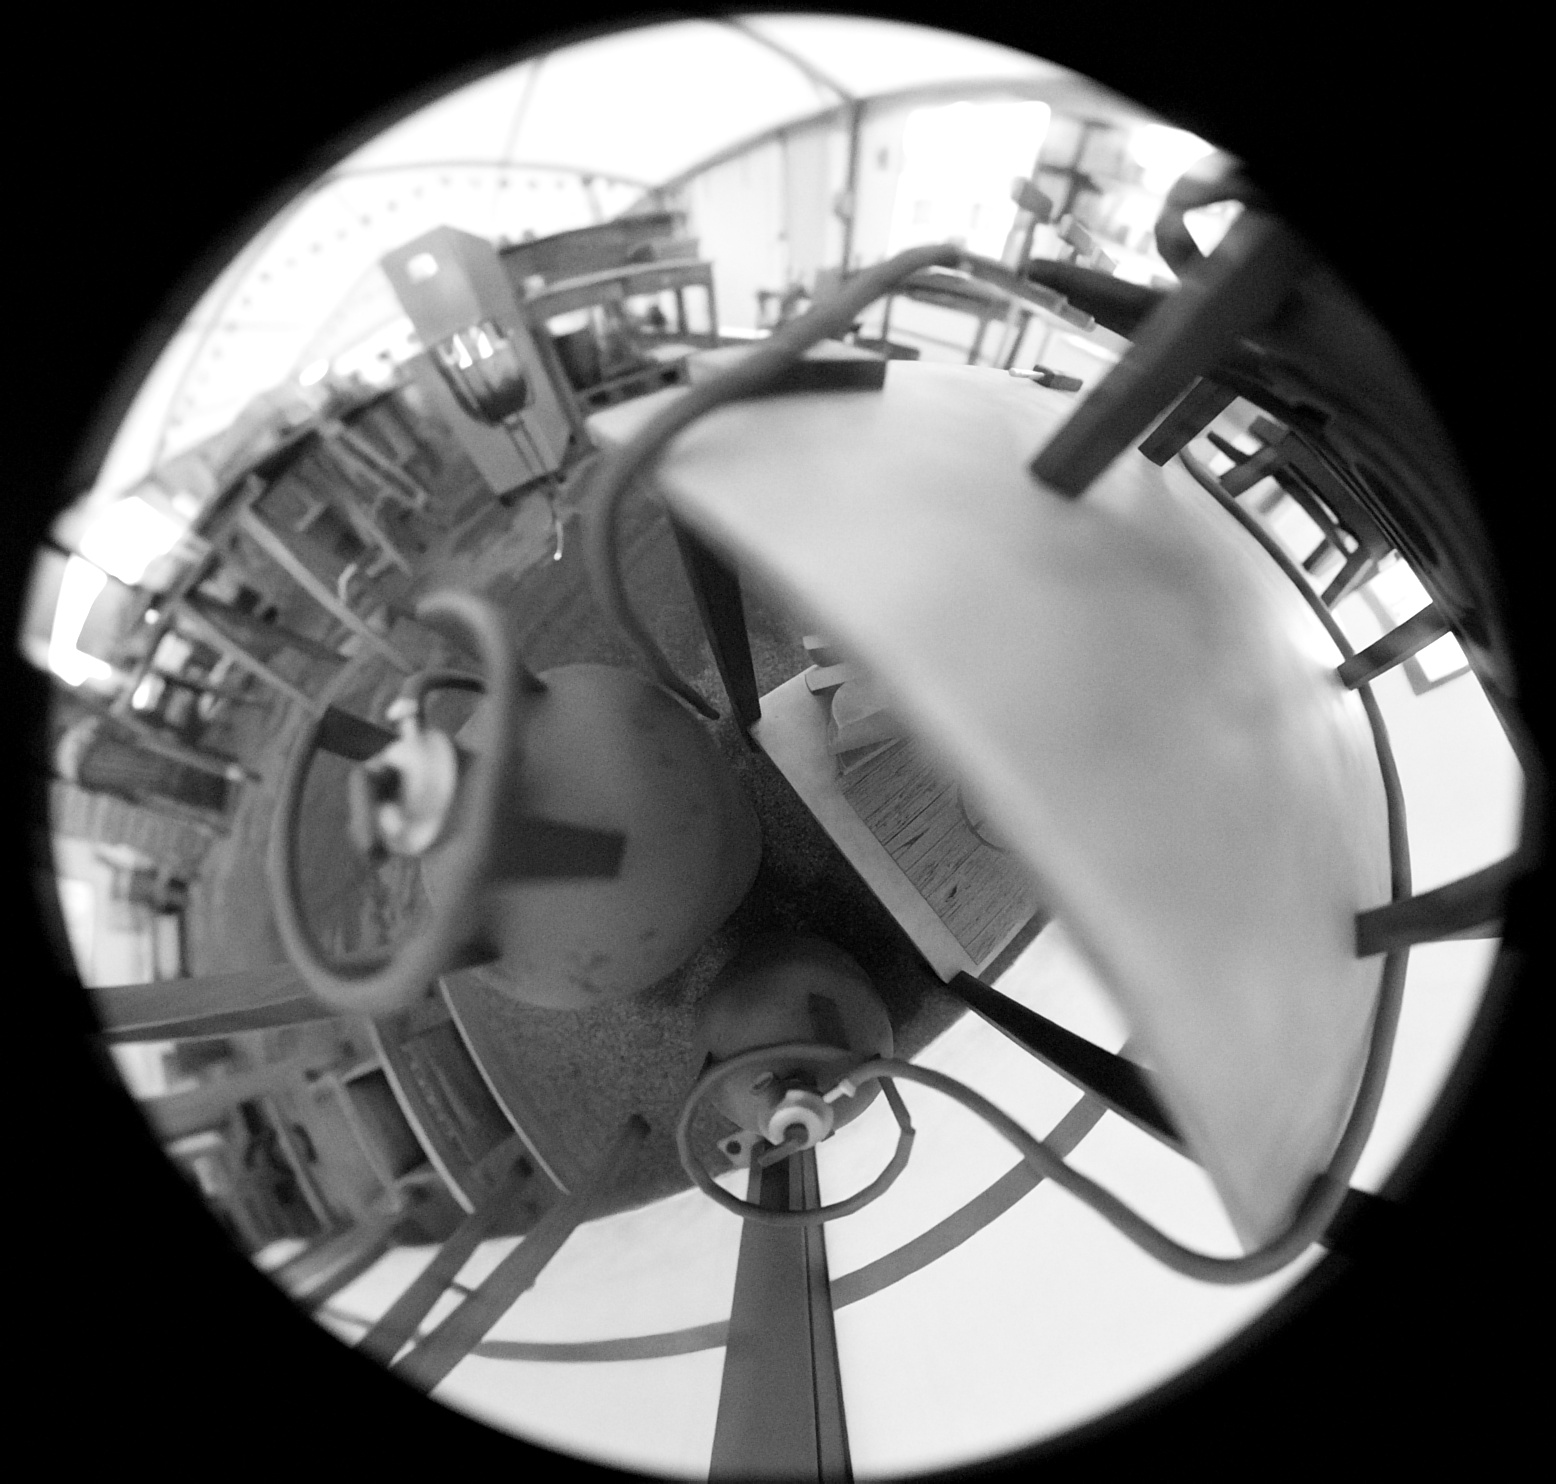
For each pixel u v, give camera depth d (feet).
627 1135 1.201
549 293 1.955
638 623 0.603
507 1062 1.054
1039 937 1.763
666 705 0.774
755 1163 1.137
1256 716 0.217
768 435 0.351
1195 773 0.192
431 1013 1.452
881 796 1.565
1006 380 0.651
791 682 1.785
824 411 0.392
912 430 0.375
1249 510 0.673
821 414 0.386
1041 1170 0.272
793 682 1.785
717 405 0.300
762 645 2.495
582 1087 1.410
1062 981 1.310
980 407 0.466
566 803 0.561
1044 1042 0.651
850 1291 0.381
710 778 0.743
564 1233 0.540
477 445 2.523
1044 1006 1.253
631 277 2.309
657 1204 1.103
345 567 1.635
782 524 0.272
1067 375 0.692
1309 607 0.395
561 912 0.510
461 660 2.515
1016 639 0.231
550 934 0.499
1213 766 0.194
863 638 0.230
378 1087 0.989
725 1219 0.895
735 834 0.816
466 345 0.950
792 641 2.509
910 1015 1.635
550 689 0.682
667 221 2.006
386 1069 0.811
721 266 6.216
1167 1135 0.212
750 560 0.290
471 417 1.499
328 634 2.892
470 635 0.456
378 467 6.856
